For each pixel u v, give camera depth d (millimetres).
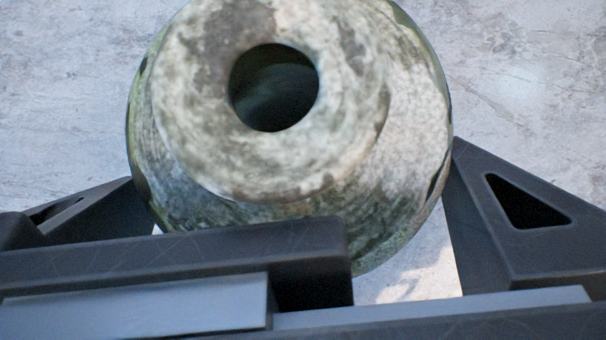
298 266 58
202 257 60
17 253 65
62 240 82
